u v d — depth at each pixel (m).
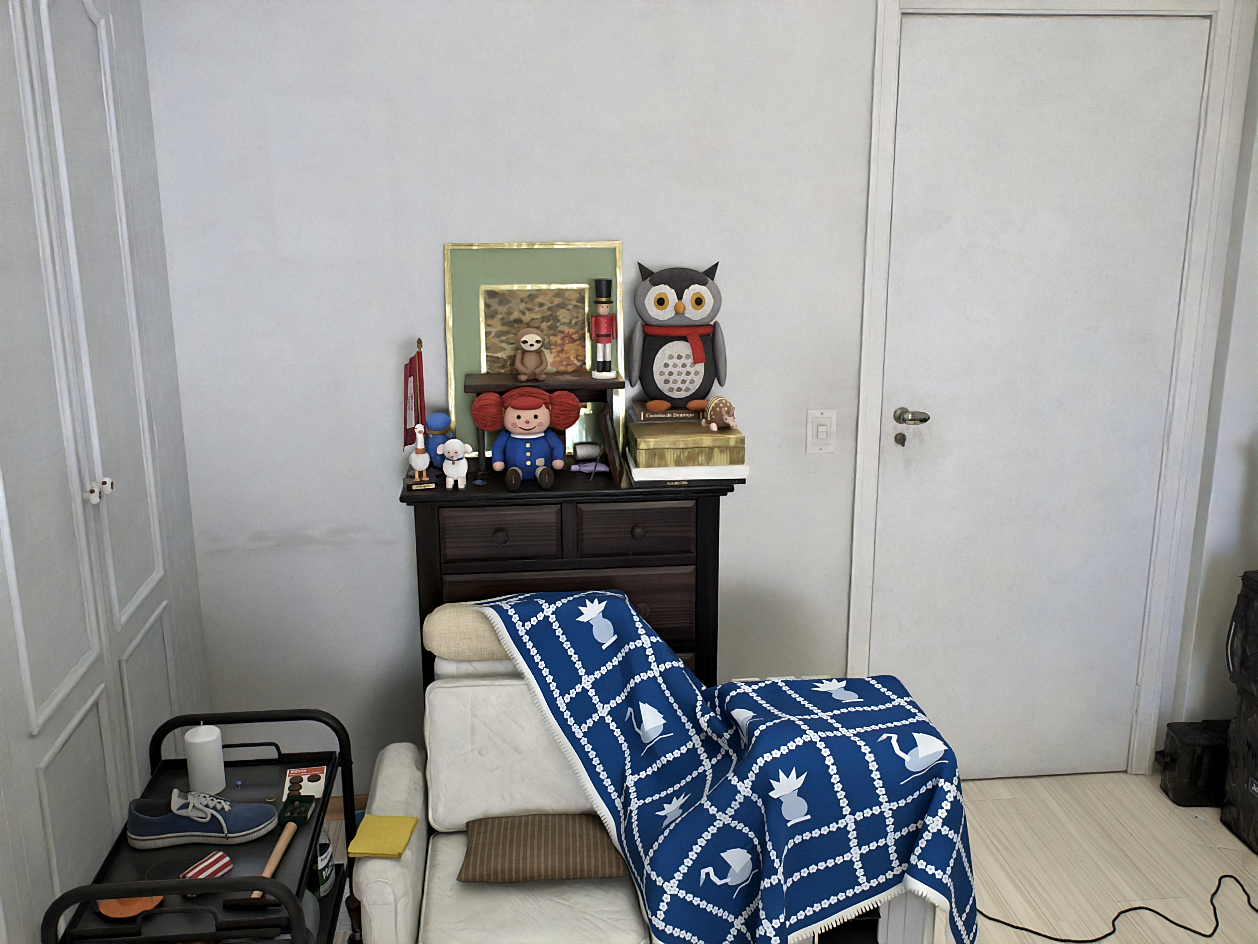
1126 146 3.055
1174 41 3.000
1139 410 3.240
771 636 3.294
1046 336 3.160
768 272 3.040
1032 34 2.961
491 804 2.520
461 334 2.954
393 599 3.156
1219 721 3.337
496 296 2.954
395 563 3.132
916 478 3.223
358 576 3.131
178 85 2.789
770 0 2.876
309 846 2.221
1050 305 3.140
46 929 1.942
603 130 2.912
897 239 3.055
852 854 2.131
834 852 2.126
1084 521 3.306
